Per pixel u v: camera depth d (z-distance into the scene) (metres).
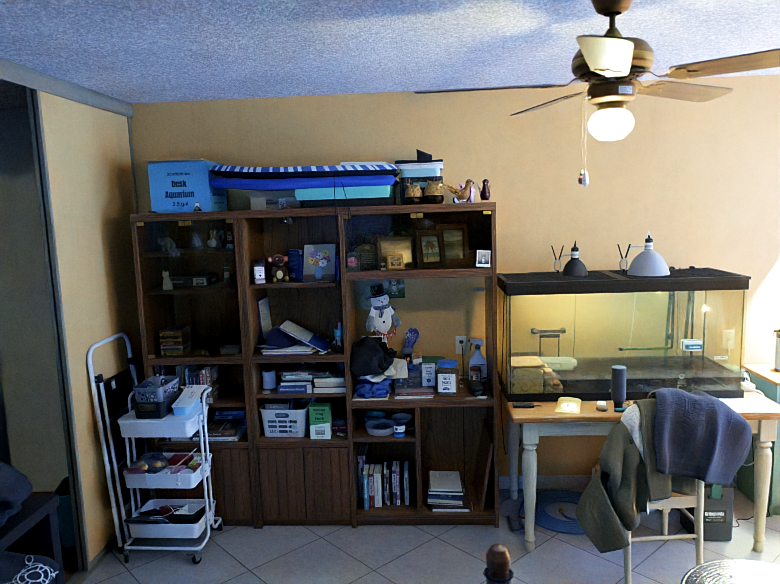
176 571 3.231
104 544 3.419
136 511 3.464
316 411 3.553
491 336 3.504
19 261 4.010
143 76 3.094
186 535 3.317
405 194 3.355
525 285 3.275
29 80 2.826
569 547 3.329
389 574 3.140
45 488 4.222
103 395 3.332
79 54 2.634
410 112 3.748
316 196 3.414
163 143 3.855
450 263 3.579
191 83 3.299
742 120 3.652
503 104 3.713
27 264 4.010
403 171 3.434
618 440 2.818
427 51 2.782
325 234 3.819
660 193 3.735
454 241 3.607
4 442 4.191
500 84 3.620
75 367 3.180
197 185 3.503
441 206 3.315
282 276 3.551
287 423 3.598
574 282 3.259
